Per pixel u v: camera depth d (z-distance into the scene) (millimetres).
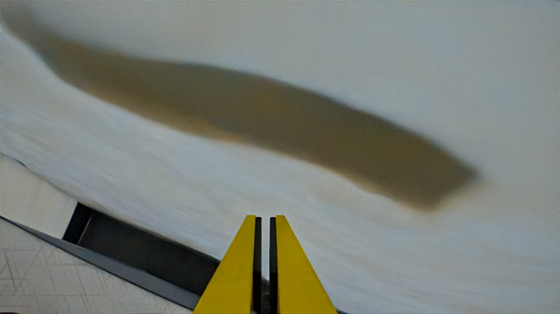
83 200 1036
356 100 141
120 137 287
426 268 291
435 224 200
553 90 93
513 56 89
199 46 142
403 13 93
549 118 102
